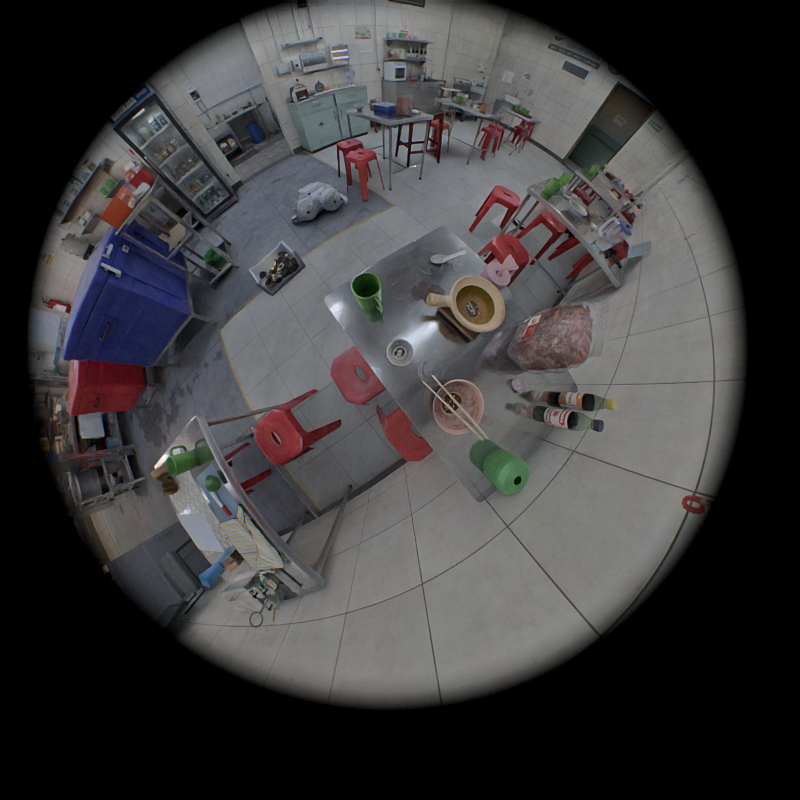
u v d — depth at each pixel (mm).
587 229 624
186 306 995
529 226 1176
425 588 240
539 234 1501
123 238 458
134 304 571
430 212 1530
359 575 360
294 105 1117
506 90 1537
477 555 262
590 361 497
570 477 269
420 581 265
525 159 1957
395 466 1043
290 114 1321
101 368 551
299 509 1011
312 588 321
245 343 1282
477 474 417
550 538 188
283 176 1789
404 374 480
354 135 1962
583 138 1571
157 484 950
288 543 679
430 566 299
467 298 490
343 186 1653
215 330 1314
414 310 516
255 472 1066
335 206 1457
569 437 362
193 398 1183
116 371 693
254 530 359
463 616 137
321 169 1772
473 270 545
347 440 1130
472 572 227
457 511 440
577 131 1291
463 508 437
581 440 320
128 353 673
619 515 116
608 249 592
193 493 384
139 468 964
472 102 1159
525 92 1331
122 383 722
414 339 499
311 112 1292
